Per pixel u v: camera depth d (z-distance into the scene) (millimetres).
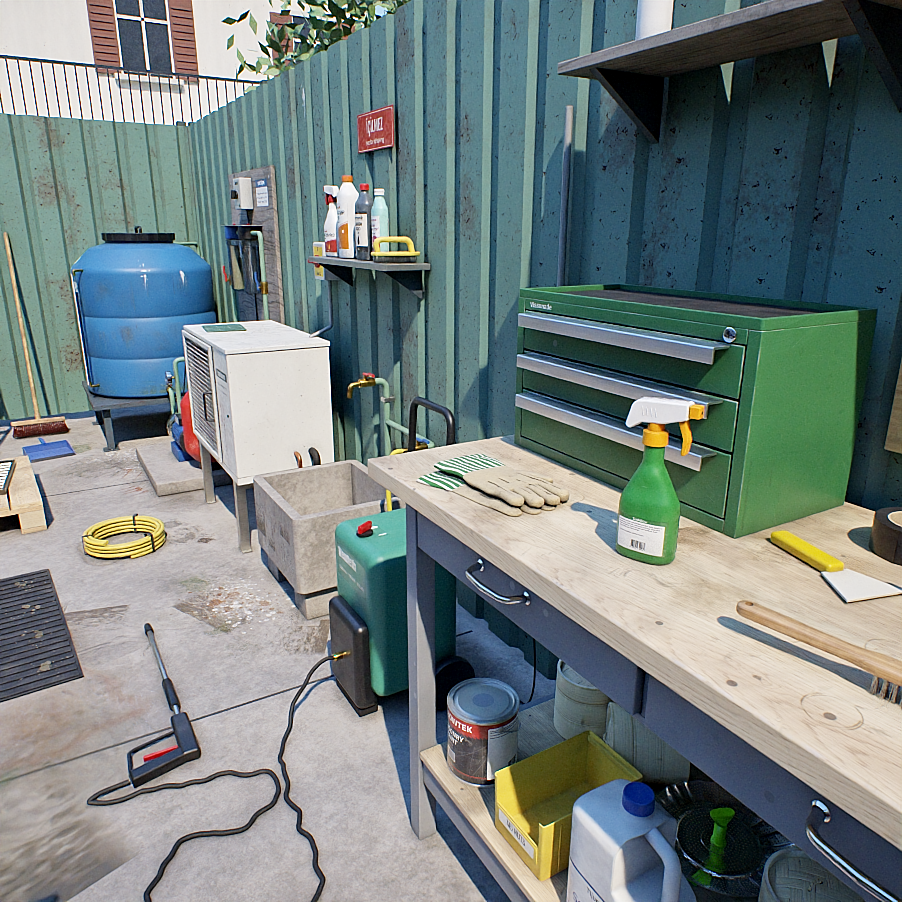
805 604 866
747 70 1287
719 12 1296
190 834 1626
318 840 1627
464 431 2314
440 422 2445
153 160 4955
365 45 2524
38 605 2616
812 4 953
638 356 1157
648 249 1552
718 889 1181
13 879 1526
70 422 5068
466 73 2004
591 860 1088
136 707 2074
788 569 955
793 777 712
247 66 7940
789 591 897
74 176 4728
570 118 1637
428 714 1539
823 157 1192
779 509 1084
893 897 595
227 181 4306
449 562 1287
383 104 2454
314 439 3045
